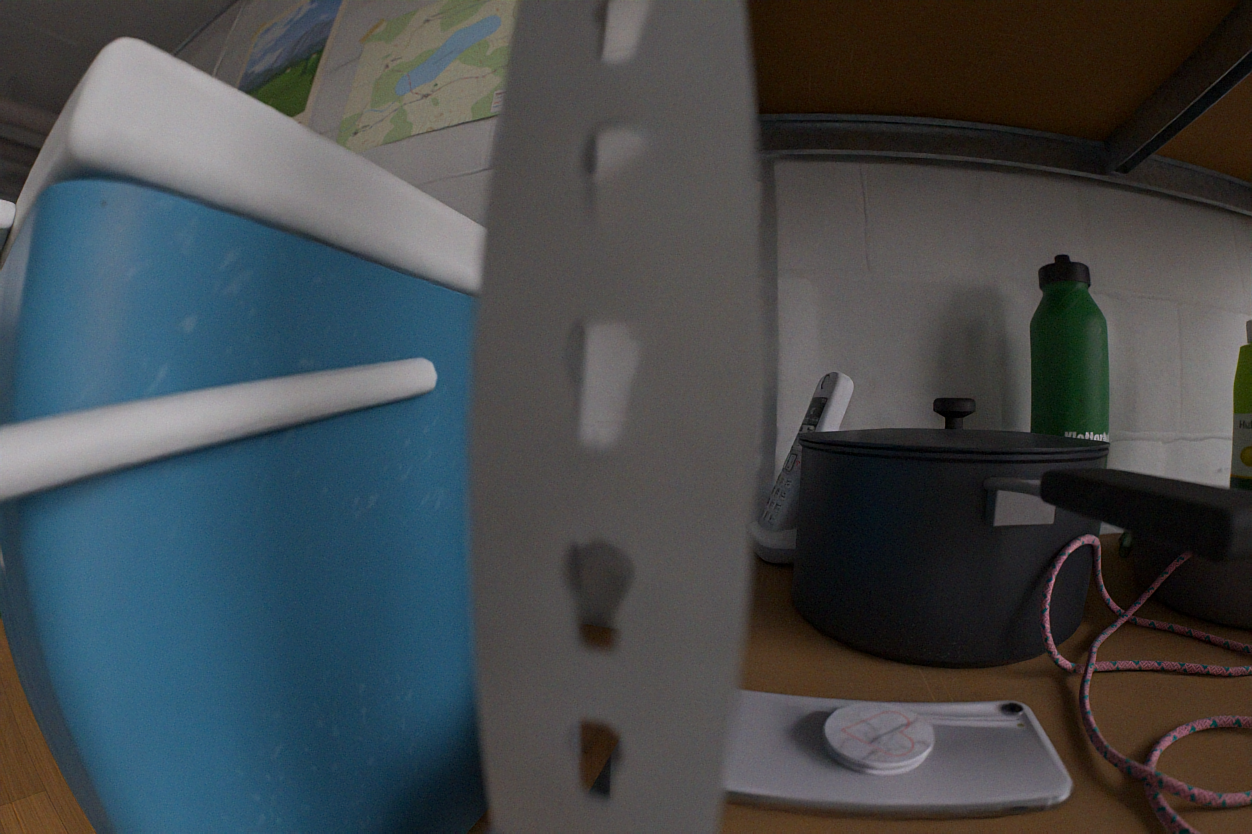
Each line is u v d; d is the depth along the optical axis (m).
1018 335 0.438
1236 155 0.264
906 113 0.433
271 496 0.124
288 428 0.132
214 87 0.091
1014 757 0.109
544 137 0.062
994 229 0.447
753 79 0.419
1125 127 0.320
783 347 0.508
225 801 0.084
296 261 0.131
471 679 0.223
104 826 0.063
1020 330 0.438
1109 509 0.094
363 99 0.696
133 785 0.061
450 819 0.188
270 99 0.794
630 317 0.058
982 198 0.451
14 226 0.088
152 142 0.077
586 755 0.293
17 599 0.071
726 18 0.056
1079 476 0.115
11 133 0.983
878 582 0.216
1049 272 0.354
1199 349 0.359
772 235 0.491
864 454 0.228
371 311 0.166
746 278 0.054
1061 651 0.180
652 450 0.056
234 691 0.100
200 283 0.099
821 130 0.478
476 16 0.641
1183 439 0.365
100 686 0.063
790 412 0.504
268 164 0.115
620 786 0.056
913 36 0.315
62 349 0.065
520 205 0.062
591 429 0.561
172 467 0.092
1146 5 0.173
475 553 0.062
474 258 0.229
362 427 0.164
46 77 0.832
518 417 0.061
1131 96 0.279
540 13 0.064
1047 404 0.350
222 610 0.102
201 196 0.099
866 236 0.488
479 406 0.063
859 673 0.201
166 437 0.081
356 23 0.735
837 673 0.203
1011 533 0.182
